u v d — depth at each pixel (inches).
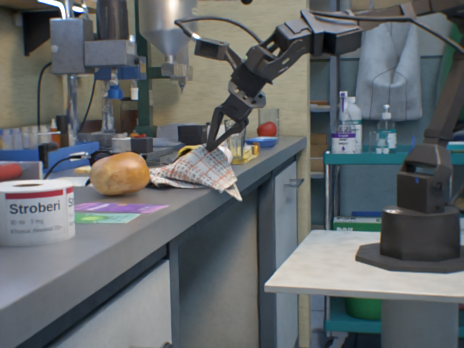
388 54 171.31
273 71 41.73
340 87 182.11
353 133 102.93
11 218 26.97
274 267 75.33
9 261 24.56
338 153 103.34
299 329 98.92
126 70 74.23
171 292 38.63
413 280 41.05
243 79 42.73
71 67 66.03
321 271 43.56
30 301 20.72
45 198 27.22
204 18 44.08
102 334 29.13
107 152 49.73
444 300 38.15
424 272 42.66
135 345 33.03
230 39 96.35
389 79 168.72
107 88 75.46
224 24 96.29
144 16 81.68
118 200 38.69
